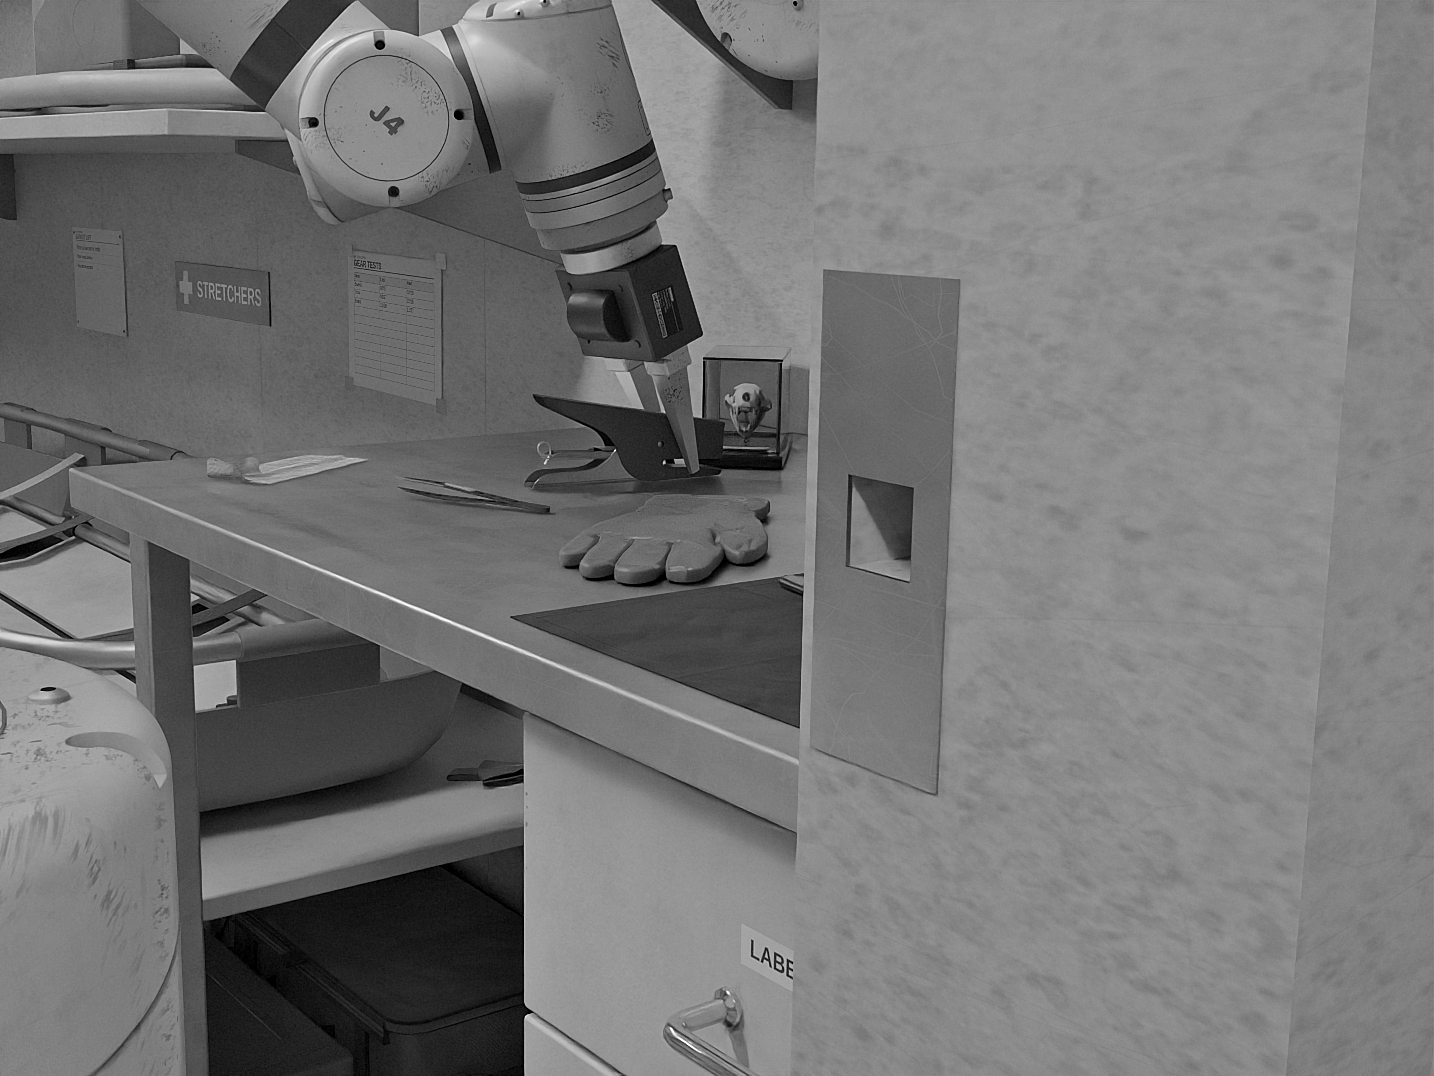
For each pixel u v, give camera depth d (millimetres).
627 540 1060
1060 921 331
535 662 839
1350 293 271
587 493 1277
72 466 2940
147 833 270
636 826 825
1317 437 278
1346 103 268
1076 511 318
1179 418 298
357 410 2310
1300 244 277
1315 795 286
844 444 364
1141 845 314
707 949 790
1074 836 326
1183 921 308
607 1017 862
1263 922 295
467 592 964
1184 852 306
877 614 361
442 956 1940
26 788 255
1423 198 278
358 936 1989
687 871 796
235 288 2569
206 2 1026
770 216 1620
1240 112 283
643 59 1747
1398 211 274
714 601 950
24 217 3300
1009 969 343
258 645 1599
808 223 1580
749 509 1167
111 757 271
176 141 1757
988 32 323
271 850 1626
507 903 2130
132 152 2734
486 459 1424
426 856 1644
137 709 298
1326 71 270
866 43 348
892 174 346
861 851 373
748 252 1650
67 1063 250
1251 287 284
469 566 1029
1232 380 289
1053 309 317
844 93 354
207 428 2712
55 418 2982
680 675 805
